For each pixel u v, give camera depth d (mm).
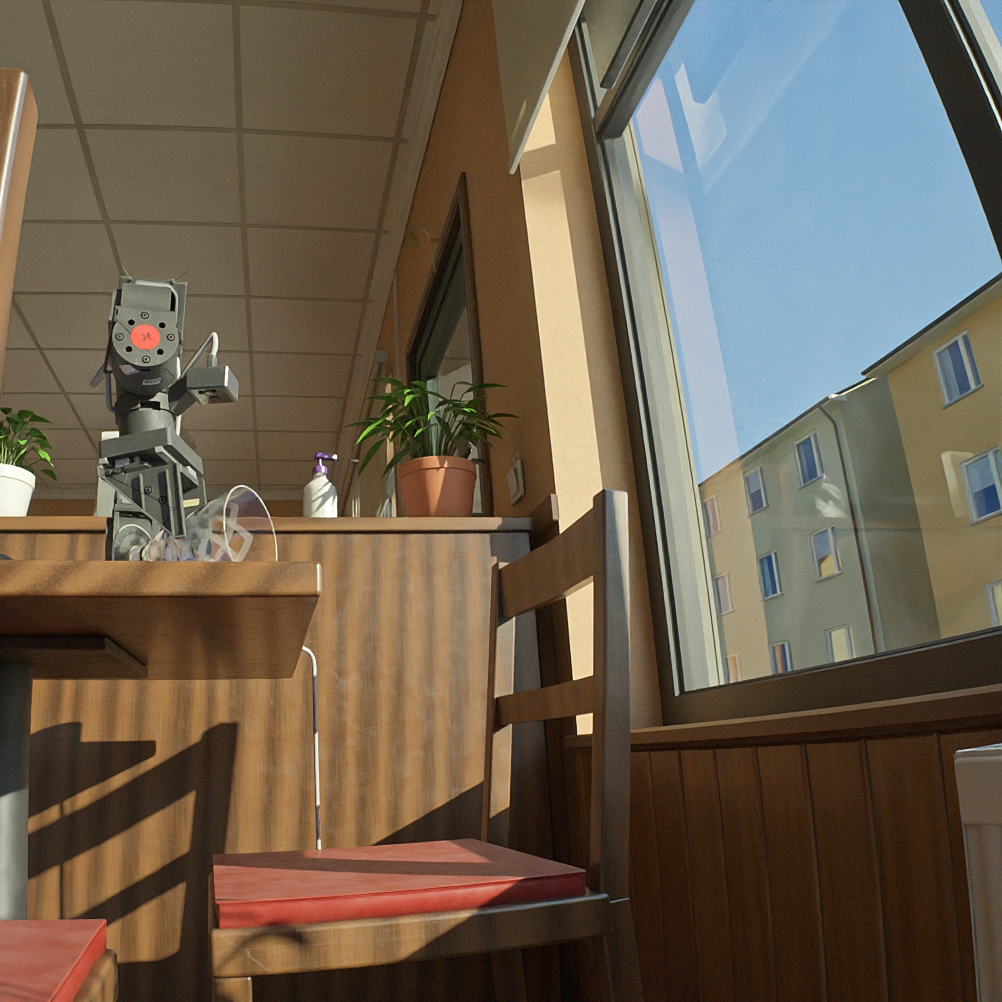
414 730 1461
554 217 1751
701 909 983
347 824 1393
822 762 763
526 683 1522
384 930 700
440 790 1438
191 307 4117
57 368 4648
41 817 1306
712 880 961
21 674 865
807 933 764
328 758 1421
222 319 4255
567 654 1506
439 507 1670
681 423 1655
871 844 683
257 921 684
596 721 831
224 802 1369
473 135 2246
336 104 2829
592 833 800
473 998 1339
